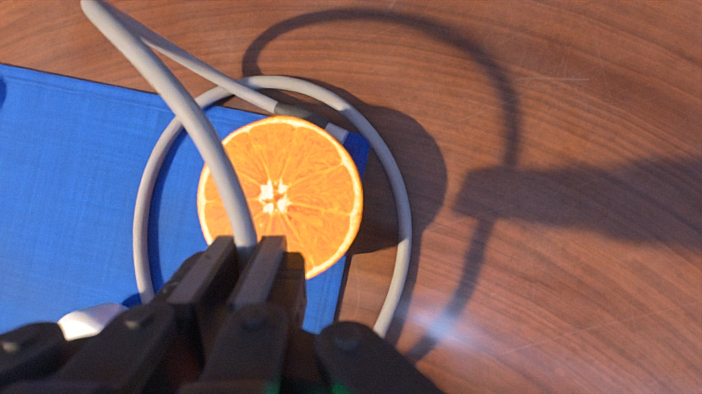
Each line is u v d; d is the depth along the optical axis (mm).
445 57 194
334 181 161
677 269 180
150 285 196
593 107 186
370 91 197
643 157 183
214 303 94
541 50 189
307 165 162
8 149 211
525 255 186
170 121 203
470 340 187
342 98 198
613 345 181
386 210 193
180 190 201
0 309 208
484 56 192
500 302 186
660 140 182
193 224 199
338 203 160
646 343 179
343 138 185
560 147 187
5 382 64
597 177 184
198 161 201
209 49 206
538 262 185
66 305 204
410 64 195
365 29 198
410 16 196
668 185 181
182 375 80
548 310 184
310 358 73
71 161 207
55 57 214
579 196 185
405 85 195
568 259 184
